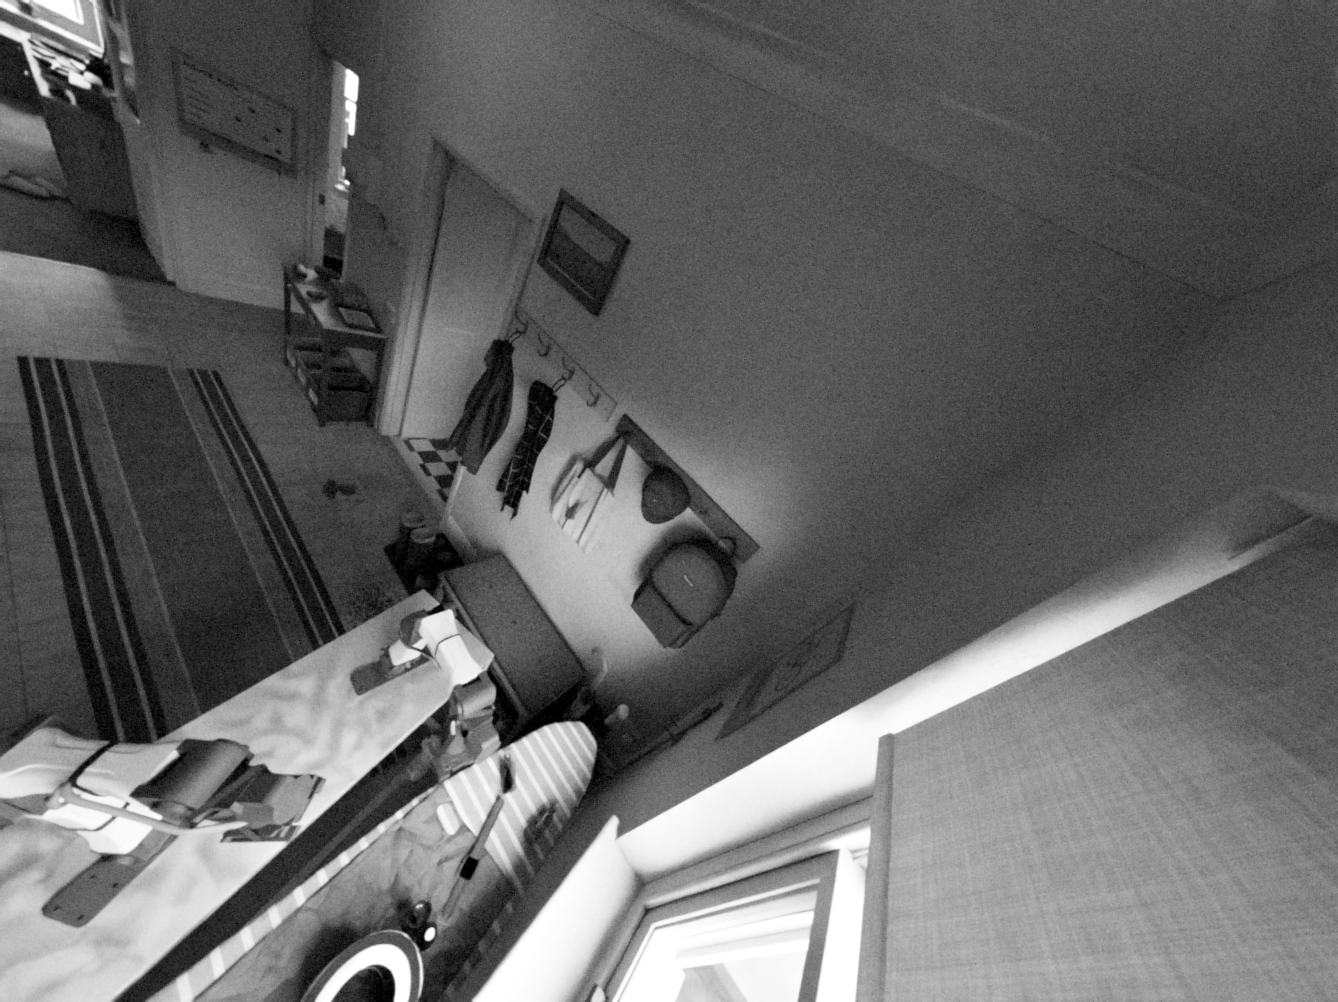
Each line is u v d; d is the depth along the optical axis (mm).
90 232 2810
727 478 1288
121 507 1722
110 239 2864
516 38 1503
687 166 1191
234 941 670
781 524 1206
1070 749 296
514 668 1660
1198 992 168
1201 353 579
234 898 1172
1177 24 465
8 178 2693
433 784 1603
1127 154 644
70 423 1854
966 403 898
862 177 941
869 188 937
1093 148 673
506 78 1568
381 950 656
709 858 738
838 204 979
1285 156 510
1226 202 610
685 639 1302
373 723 1001
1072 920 218
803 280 1055
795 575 1207
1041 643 403
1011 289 824
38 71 2634
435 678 1152
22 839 649
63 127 2573
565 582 1895
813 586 1180
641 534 1553
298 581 1880
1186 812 217
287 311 2657
